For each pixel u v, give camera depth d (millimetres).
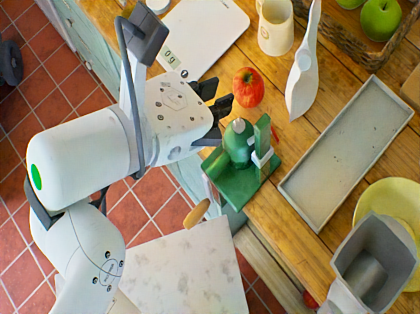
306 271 874
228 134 905
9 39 2359
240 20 1079
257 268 1663
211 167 909
